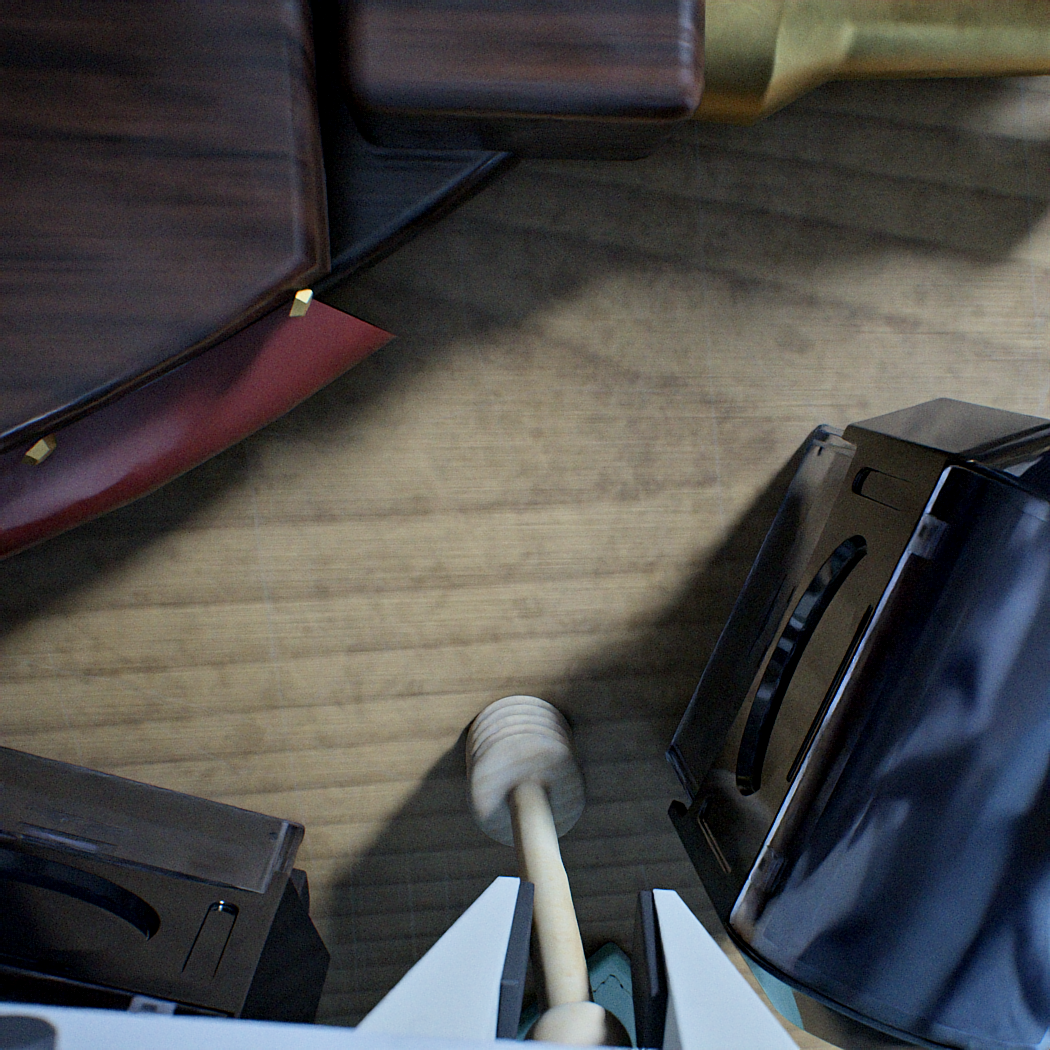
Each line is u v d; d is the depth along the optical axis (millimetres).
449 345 208
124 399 171
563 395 214
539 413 214
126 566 208
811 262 215
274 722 219
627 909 239
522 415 213
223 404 177
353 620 217
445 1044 77
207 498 208
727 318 215
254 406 179
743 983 122
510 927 135
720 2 166
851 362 221
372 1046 76
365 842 227
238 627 214
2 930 154
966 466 146
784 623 181
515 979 120
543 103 160
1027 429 154
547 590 221
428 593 218
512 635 222
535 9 156
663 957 130
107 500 181
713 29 168
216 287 158
